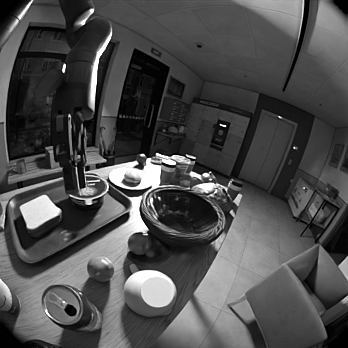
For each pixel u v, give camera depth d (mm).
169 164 579
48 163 1271
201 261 308
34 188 313
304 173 2841
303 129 2646
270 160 3463
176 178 690
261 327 389
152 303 150
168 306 156
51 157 1204
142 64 2005
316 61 731
